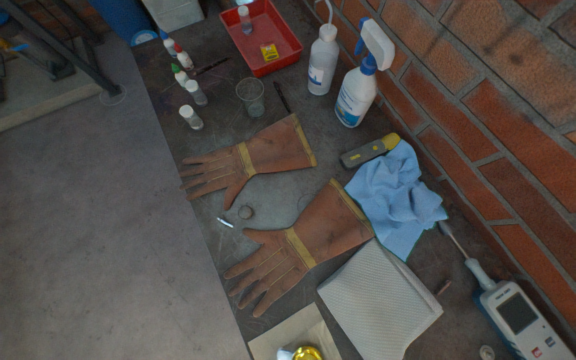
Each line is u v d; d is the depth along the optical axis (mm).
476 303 443
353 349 425
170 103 615
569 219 324
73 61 1402
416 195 491
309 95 619
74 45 1753
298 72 646
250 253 484
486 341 427
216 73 648
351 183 525
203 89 629
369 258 470
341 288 429
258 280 466
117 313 1228
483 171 413
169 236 1361
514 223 405
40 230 1381
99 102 1691
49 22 1700
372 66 411
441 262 474
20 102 1579
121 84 1745
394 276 458
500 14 287
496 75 323
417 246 485
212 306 1235
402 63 465
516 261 439
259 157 551
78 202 1437
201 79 641
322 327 435
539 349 390
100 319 1220
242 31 697
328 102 611
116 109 1669
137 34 1665
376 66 411
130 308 1236
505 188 390
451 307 447
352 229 483
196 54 672
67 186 1473
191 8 1709
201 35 698
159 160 1529
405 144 530
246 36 690
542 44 265
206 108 608
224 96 621
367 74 424
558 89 271
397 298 445
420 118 491
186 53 614
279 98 617
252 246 489
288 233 486
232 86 632
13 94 1602
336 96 617
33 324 1215
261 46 649
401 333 423
